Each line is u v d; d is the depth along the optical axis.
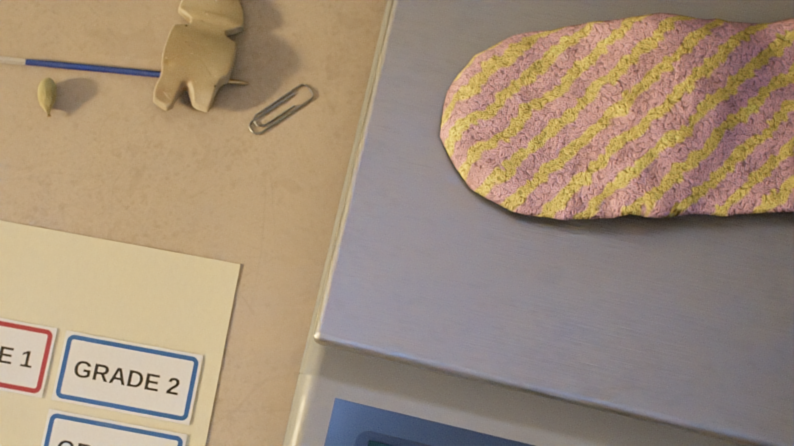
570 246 0.597
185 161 0.716
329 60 0.730
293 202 0.711
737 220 0.600
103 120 0.721
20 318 0.695
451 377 0.606
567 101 0.602
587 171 0.594
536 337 0.588
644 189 0.589
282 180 0.714
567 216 0.594
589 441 0.600
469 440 0.604
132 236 0.706
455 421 0.604
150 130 0.720
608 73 0.602
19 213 0.709
